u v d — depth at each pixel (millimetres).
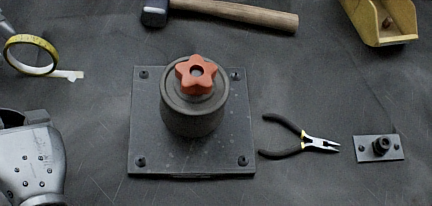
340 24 685
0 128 365
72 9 635
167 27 634
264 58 623
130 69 586
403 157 556
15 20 613
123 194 490
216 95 470
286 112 578
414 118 600
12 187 310
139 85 559
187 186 506
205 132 501
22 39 485
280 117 561
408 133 584
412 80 642
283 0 696
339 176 535
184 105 459
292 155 544
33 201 302
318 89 605
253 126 560
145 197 492
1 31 499
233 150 525
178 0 629
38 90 550
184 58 488
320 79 615
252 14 632
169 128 504
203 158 515
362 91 614
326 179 530
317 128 570
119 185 495
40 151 344
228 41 632
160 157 509
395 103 611
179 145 520
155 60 598
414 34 648
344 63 639
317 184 525
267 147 546
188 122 477
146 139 519
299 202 510
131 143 514
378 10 715
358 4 657
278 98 588
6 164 319
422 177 546
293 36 654
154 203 489
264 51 630
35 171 328
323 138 563
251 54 624
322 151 552
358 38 673
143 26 630
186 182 508
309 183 525
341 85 615
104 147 519
